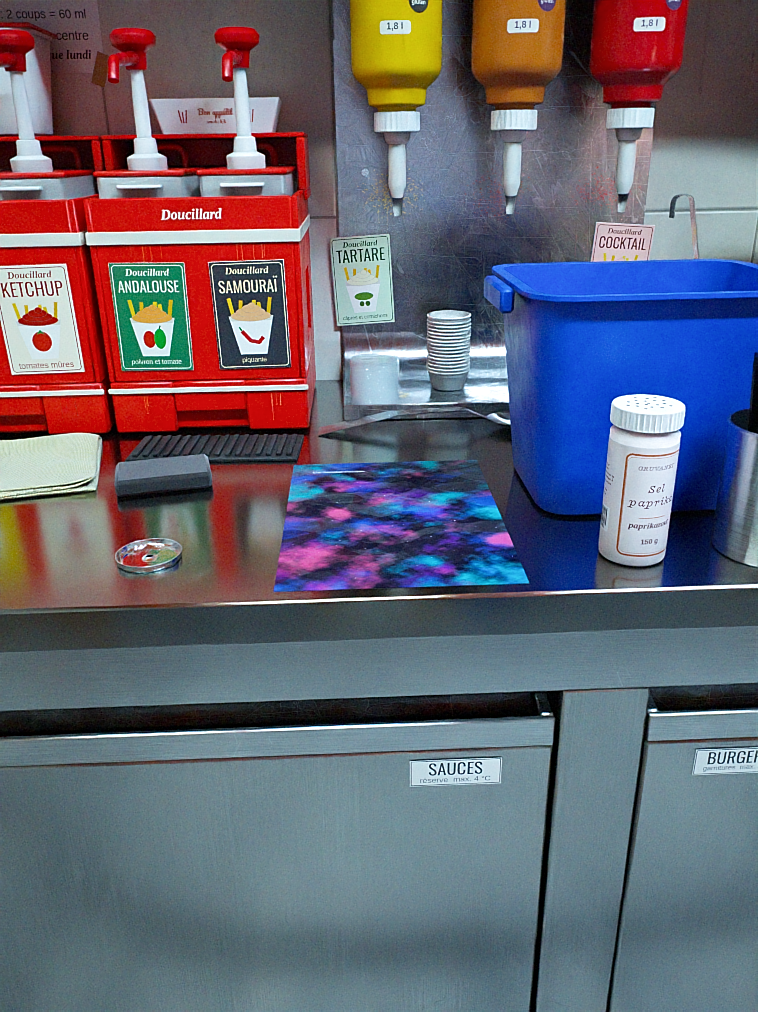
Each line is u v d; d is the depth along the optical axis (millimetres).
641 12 955
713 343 727
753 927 869
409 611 672
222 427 1085
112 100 1140
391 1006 894
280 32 1116
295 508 835
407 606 670
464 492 867
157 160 978
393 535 773
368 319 1264
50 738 738
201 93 1141
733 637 721
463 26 1117
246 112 970
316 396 1214
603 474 783
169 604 663
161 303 990
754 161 1205
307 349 1076
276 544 760
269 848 798
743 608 684
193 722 796
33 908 816
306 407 1050
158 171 951
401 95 994
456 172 1189
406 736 752
